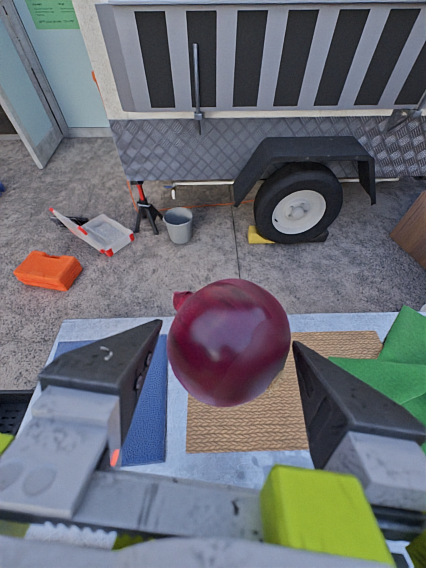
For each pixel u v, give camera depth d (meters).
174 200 2.198
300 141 1.352
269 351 0.113
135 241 1.869
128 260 1.747
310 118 1.321
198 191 2.285
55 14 2.222
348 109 1.182
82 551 0.051
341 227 1.958
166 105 1.151
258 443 0.316
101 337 0.413
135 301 1.531
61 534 0.269
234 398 0.116
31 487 0.056
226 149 1.442
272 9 0.914
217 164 1.514
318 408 0.096
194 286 1.601
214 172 1.555
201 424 0.329
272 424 0.329
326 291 1.571
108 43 0.987
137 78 1.069
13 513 0.055
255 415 0.335
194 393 0.122
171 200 2.198
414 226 1.686
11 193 2.279
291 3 0.903
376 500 0.068
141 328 0.117
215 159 1.489
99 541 0.265
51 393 0.073
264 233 1.722
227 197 2.223
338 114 1.314
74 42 2.373
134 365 0.087
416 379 0.357
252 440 0.318
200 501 0.061
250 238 1.801
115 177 2.446
